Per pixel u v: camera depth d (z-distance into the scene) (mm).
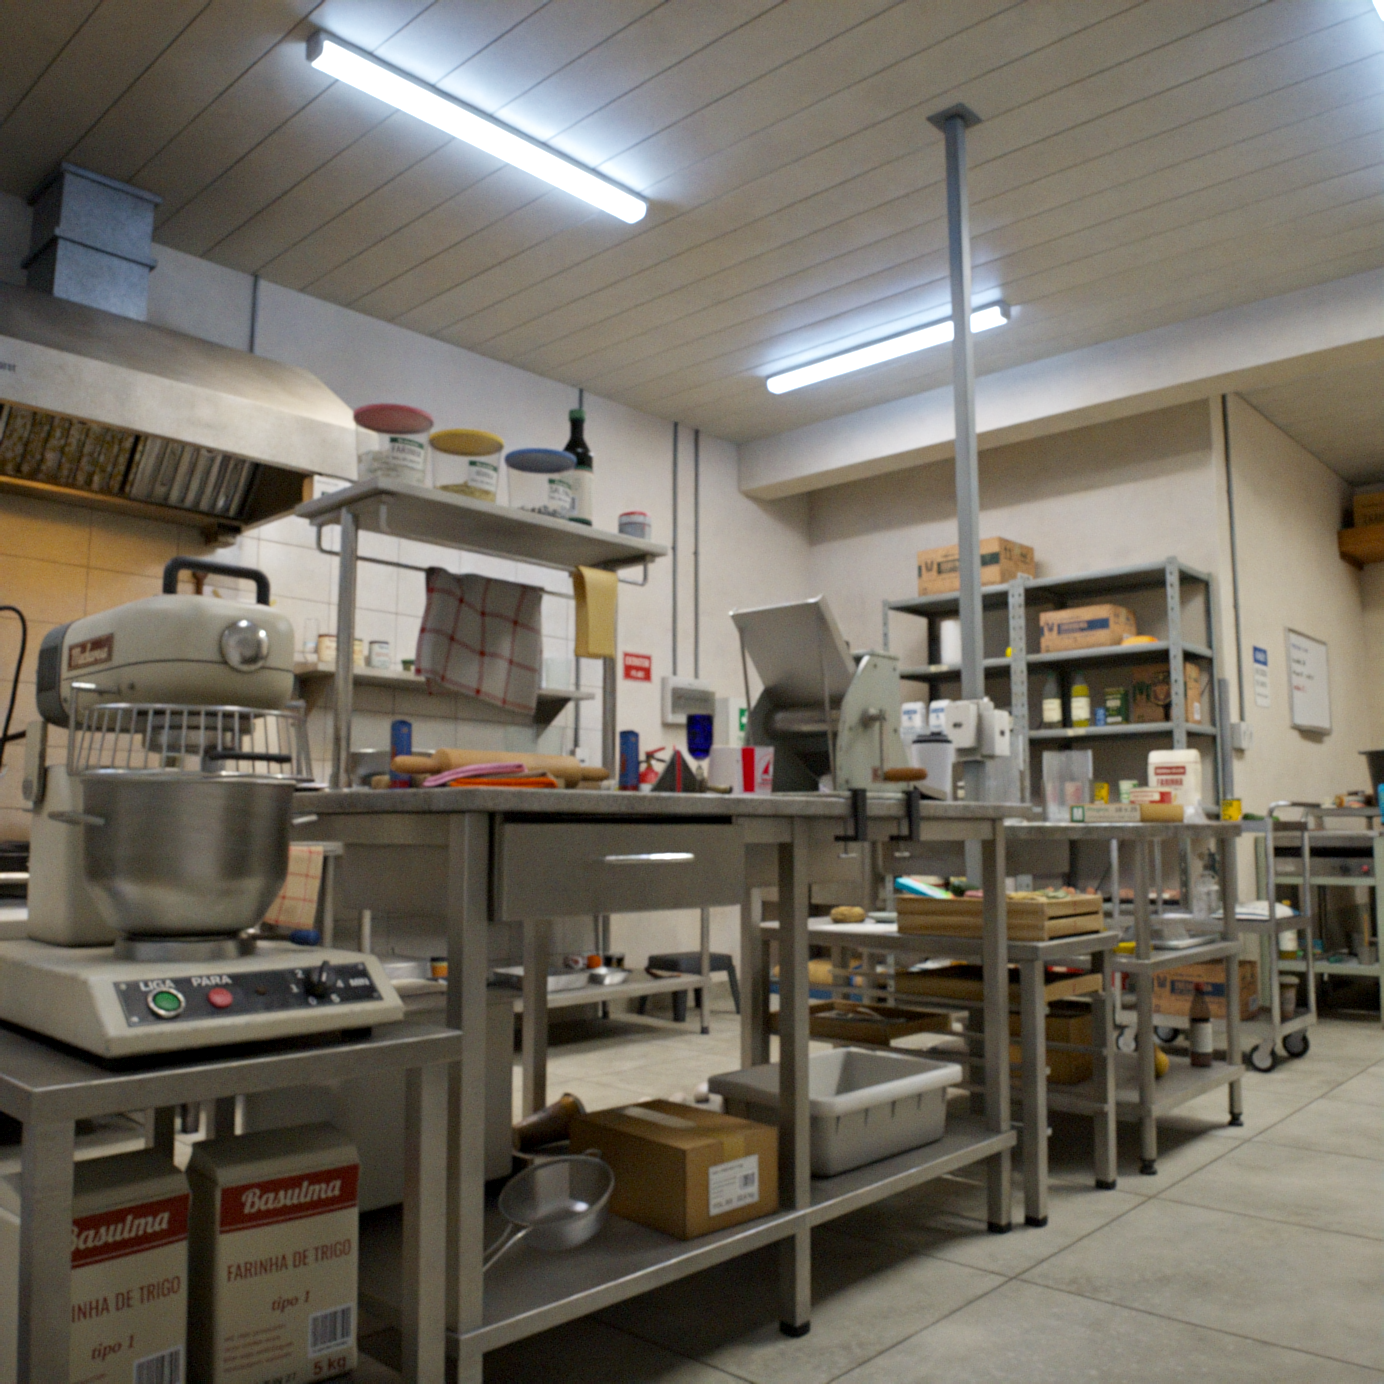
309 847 3696
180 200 3866
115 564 3969
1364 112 3344
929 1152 2340
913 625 6313
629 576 5762
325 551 1938
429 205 3927
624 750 2017
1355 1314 2002
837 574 6683
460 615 2111
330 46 3042
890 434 5757
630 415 5851
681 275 4446
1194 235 4097
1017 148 3582
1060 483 5799
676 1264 1751
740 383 5539
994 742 3143
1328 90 3247
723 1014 5476
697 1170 1856
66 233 3598
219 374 3490
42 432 3609
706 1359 1877
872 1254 2354
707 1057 4438
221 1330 1362
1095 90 3282
